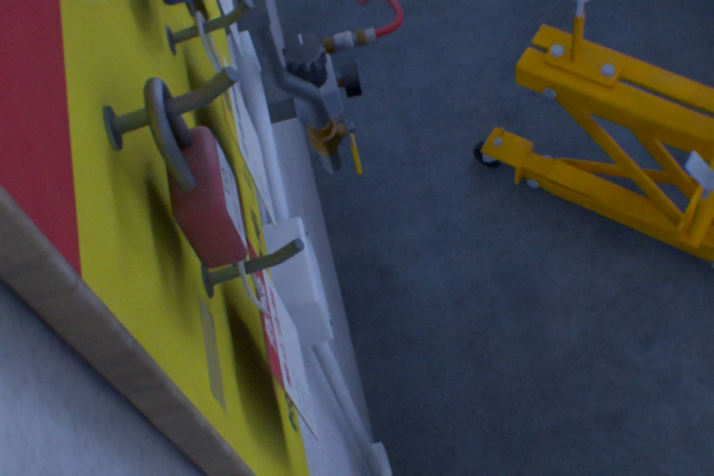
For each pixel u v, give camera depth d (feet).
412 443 6.401
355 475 4.094
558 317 6.674
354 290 6.963
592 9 7.845
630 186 7.066
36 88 0.837
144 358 0.983
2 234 0.734
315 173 7.457
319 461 2.884
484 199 7.169
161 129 1.035
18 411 0.790
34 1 0.895
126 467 1.037
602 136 5.954
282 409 1.883
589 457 6.211
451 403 6.492
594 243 6.894
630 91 5.596
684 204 6.945
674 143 5.556
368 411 6.539
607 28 7.740
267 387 1.759
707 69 7.445
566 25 7.804
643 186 6.184
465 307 6.796
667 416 6.266
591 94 5.622
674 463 6.124
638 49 7.610
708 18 7.664
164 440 1.218
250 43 3.188
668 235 6.316
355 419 3.904
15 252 0.759
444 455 6.337
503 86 7.608
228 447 1.283
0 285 0.819
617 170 6.726
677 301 6.617
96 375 1.015
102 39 1.137
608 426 6.286
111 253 0.947
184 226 1.161
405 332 6.767
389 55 7.887
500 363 6.576
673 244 6.660
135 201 1.102
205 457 1.279
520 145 6.962
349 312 6.890
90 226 0.898
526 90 7.563
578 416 6.342
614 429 6.272
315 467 2.746
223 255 1.237
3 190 0.704
